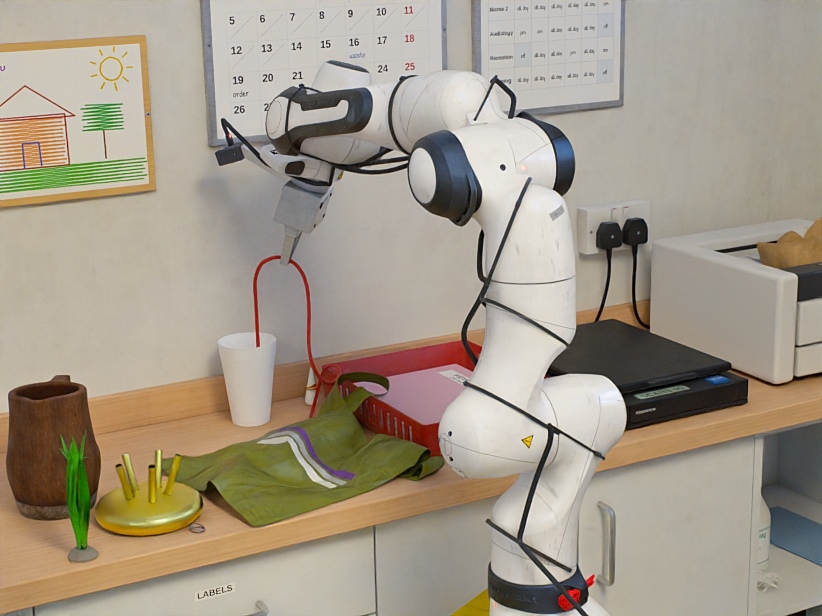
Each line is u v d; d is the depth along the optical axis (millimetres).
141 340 2430
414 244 2642
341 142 2150
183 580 2026
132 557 1954
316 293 2568
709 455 2451
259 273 2507
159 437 2393
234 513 2086
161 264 2417
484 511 2250
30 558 1955
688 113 2876
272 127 2138
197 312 2467
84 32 2273
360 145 2163
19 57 2220
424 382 2537
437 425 2241
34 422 2031
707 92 2887
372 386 2522
